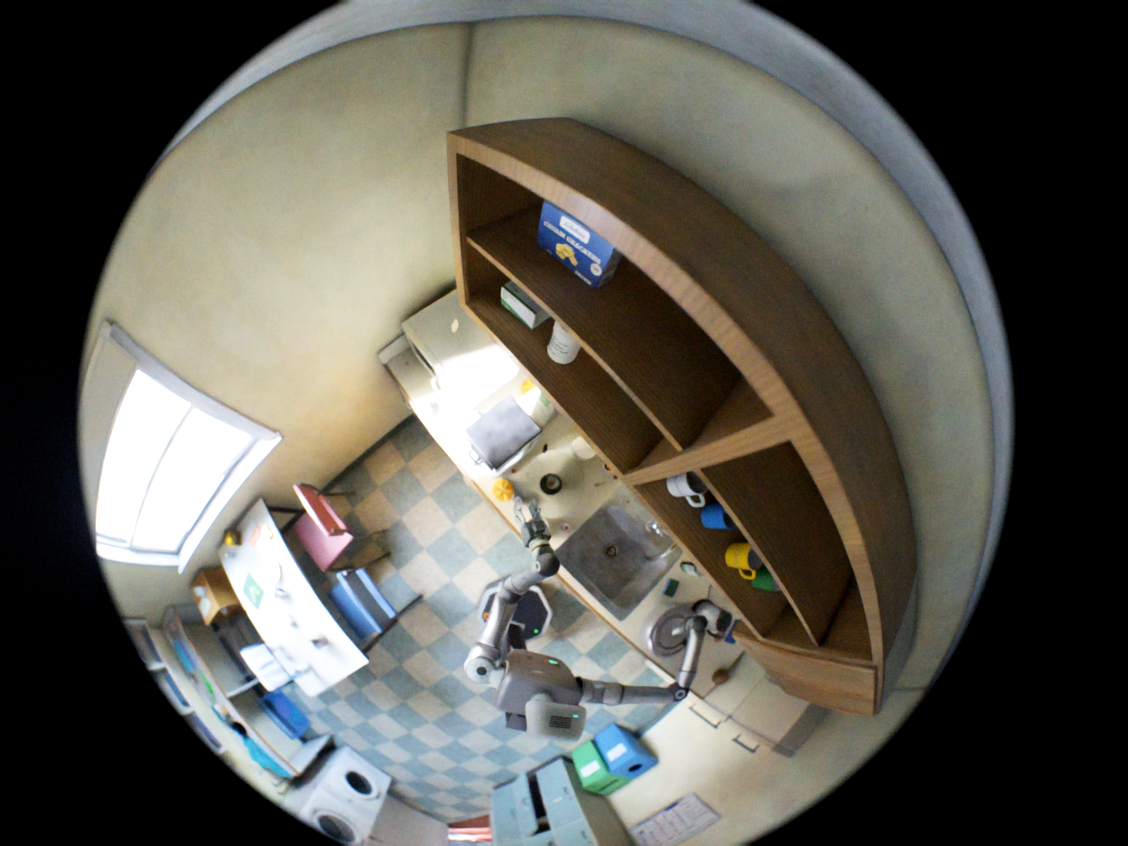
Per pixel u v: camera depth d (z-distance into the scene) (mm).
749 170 288
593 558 1478
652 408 520
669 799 618
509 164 318
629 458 743
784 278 332
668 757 1114
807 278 341
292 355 903
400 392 1832
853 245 221
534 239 612
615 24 141
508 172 332
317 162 409
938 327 123
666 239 285
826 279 308
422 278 1191
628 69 246
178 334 346
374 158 540
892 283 187
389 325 1275
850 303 289
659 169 374
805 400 251
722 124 248
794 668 508
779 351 264
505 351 805
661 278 297
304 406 1168
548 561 773
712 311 273
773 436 296
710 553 696
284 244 544
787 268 351
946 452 158
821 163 169
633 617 1246
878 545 219
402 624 1760
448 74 387
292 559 1156
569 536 1333
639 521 1405
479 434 1087
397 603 1811
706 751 958
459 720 1519
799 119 133
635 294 604
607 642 1959
